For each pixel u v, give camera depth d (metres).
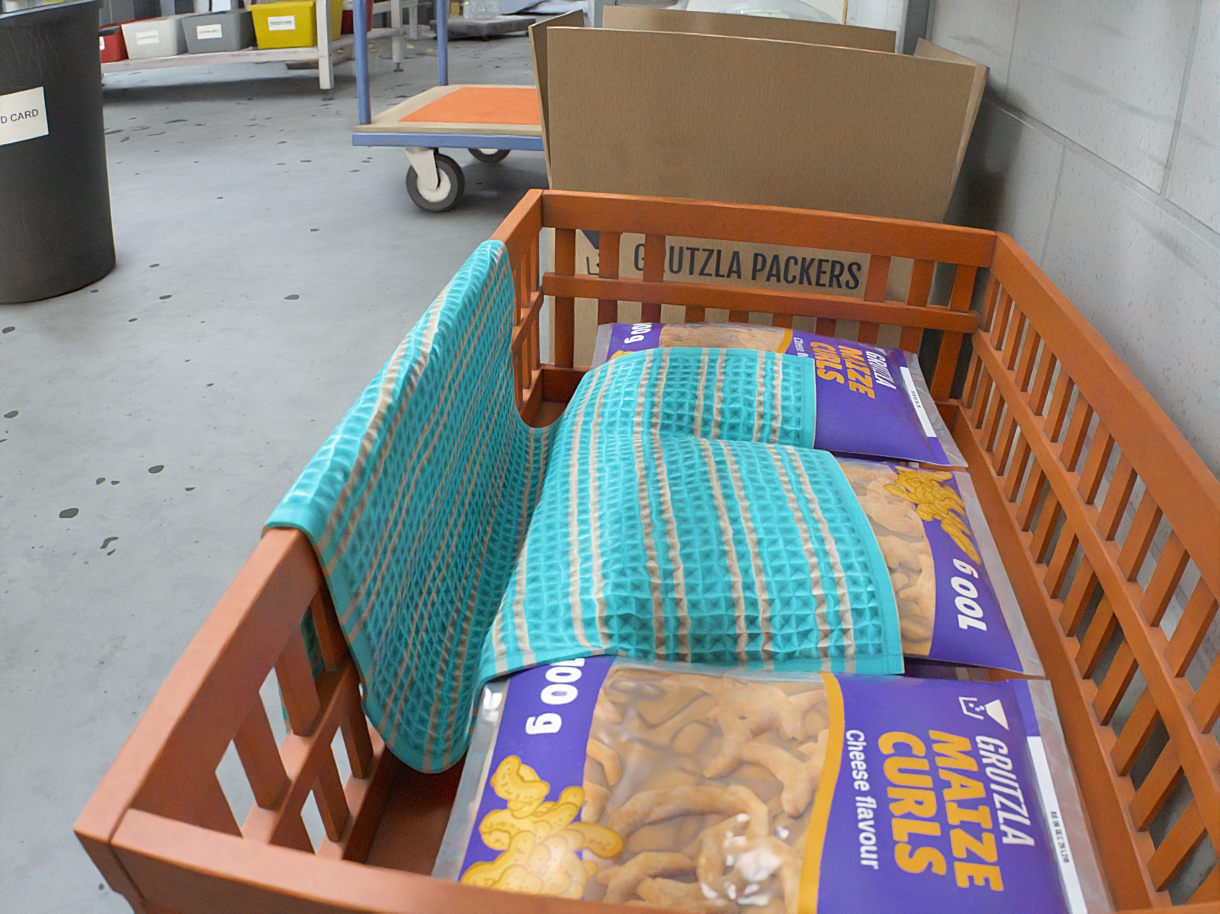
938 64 0.729
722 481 0.457
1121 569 0.412
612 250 0.685
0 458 0.914
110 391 1.067
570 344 0.730
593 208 0.665
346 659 0.345
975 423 0.681
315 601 0.319
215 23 2.959
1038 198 0.776
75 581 0.742
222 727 0.236
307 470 0.313
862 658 0.385
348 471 0.321
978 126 0.971
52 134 1.224
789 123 0.789
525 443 0.624
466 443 0.493
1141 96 0.558
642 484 0.469
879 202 0.831
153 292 1.372
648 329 0.660
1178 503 0.355
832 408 0.557
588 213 0.668
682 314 0.918
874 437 0.547
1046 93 0.752
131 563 0.773
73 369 1.120
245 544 0.812
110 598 0.728
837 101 0.768
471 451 0.508
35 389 1.065
